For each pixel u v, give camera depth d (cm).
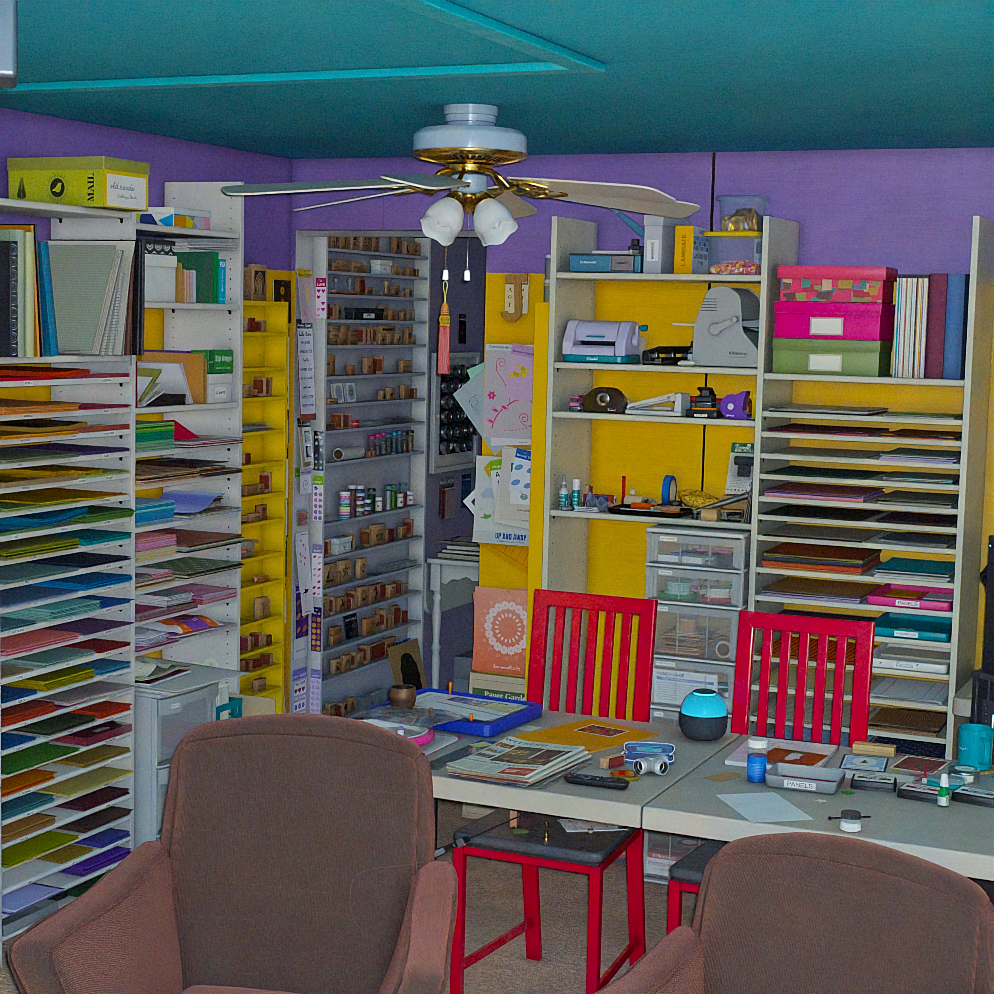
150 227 513.9
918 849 353.0
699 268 555.3
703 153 575.2
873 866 329.4
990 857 347.3
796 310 533.3
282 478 630.1
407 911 345.6
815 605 572.3
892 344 541.6
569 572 588.9
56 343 470.4
